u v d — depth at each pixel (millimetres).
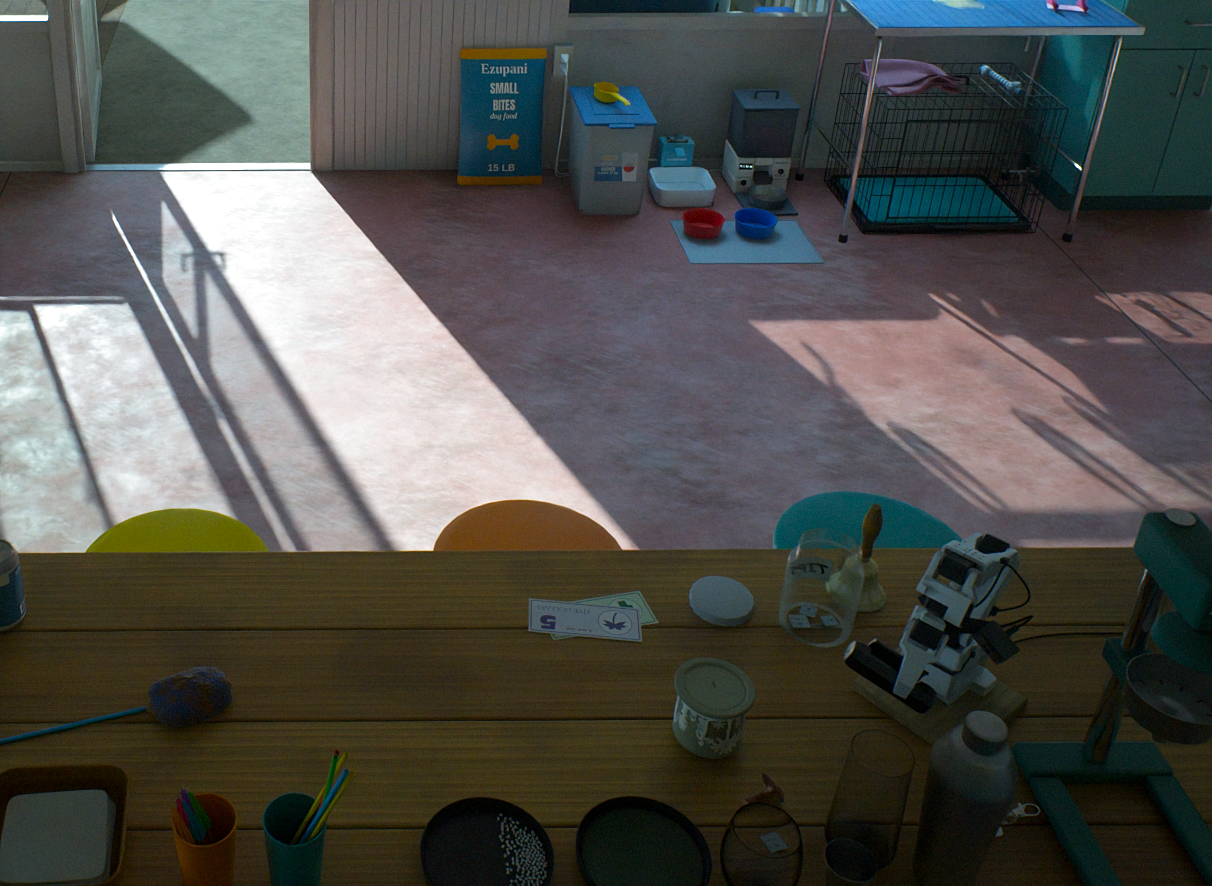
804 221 5011
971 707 1786
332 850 1618
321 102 5253
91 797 1653
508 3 5089
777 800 1679
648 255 4789
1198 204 5077
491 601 1983
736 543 3470
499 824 1646
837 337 4319
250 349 4265
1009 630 1622
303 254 4800
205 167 5415
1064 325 4379
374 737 1766
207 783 1703
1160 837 1632
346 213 5075
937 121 4717
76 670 1868
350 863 1603
